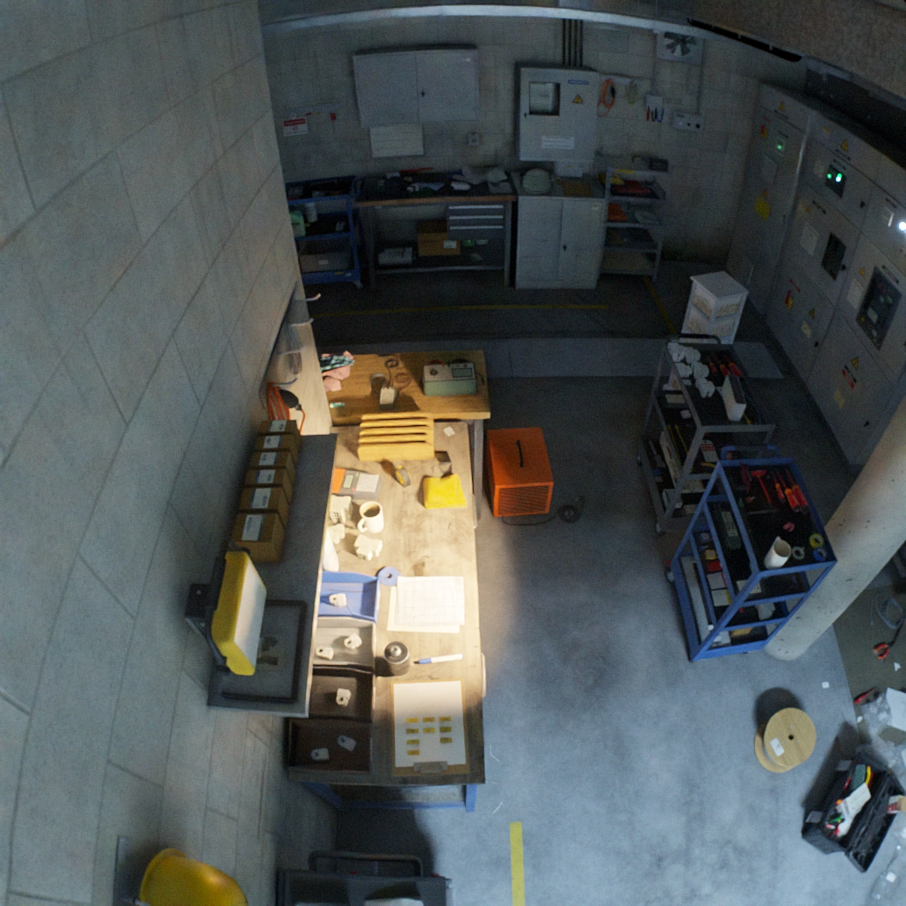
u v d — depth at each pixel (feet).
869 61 3.975
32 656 1.859
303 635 3.917
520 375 13.019
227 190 4.191
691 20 8.588
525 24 11.423
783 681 7.871
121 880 2.003
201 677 3.562
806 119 9.838
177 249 3.392
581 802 7.030
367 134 13.834
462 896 6.189
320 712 5.620
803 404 12.176
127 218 2.702
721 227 15.577
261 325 5.271
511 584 9.552
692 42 11.110
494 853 6.612
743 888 5.681
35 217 1.883
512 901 6.092
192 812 3.020
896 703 7.093
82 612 2.297
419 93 12.154
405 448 7.762
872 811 5.524
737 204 14.912
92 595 2.404
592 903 5.950
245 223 4.690
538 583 9.536
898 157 7.706
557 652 8.681
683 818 6.647
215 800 3.404
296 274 6.534
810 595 7.037
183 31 2.900
